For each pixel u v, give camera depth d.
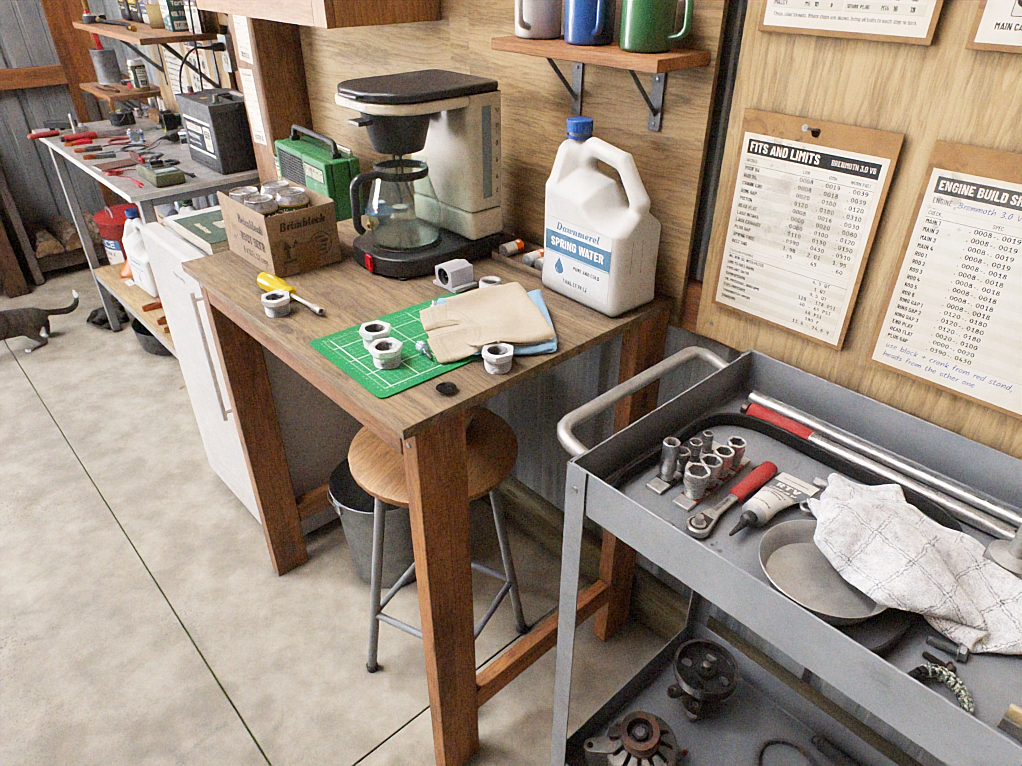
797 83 0.974
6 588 1.842
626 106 1.202
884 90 0.897
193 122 2.133
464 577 1.174
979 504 0.934
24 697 1.576
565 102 1.299
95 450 2.343
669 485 0.975
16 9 3.334
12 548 1.963
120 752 1.470
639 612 1.736
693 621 1.533
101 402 2.587
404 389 1.005
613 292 1.174
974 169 0.848
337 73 1.835
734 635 1.550
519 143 1.429
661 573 1.677
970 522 0.908
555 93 1.309
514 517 2.021
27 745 1.482
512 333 1.097
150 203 2.003
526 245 1.451
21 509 2.098
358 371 1.045
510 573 1.602
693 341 1.350
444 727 1.332
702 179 1.158
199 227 1.661
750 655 1.507
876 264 0.984
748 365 1.180
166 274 1.749
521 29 1.177
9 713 1.543
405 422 0.940
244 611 1.781
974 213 0.864
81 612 1.776
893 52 0.874
